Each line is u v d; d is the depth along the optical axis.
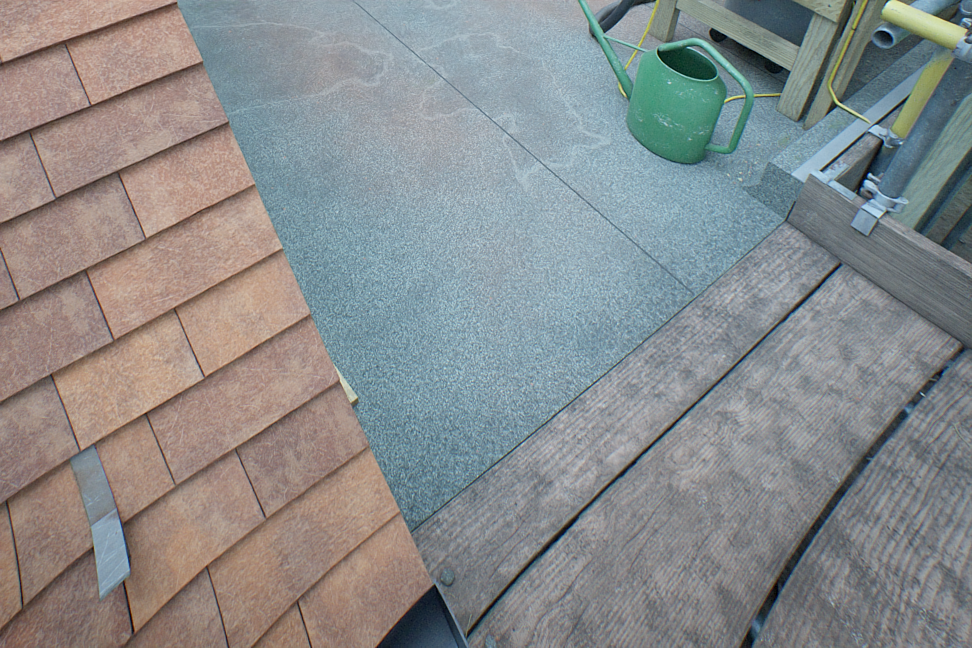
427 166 2.094
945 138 3.225
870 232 1.697
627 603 1.250
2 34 0.963
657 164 2.081
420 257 1.840
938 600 1.312
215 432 0.914
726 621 1.248
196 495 0.889
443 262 1.826
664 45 2.046
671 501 1.361
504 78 2.416
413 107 2.305
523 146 2.153
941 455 1.456
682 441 1.447
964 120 3.265
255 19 2.745
